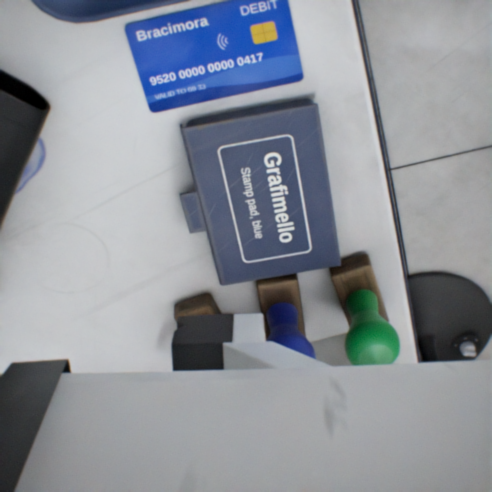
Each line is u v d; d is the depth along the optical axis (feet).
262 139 1.481
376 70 4.727
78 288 1.716
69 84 1.444
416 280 5.605
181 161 1.550
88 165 1.544
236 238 1.608
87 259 1.673
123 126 1.500
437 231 5.432
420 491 0.217
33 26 1.375
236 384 0.291
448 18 4.551
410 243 5.479
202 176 1.521
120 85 1.451
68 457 0.242
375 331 1.553
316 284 1.742
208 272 1.708
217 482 0.227
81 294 1.726
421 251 5.524
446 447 0.240
